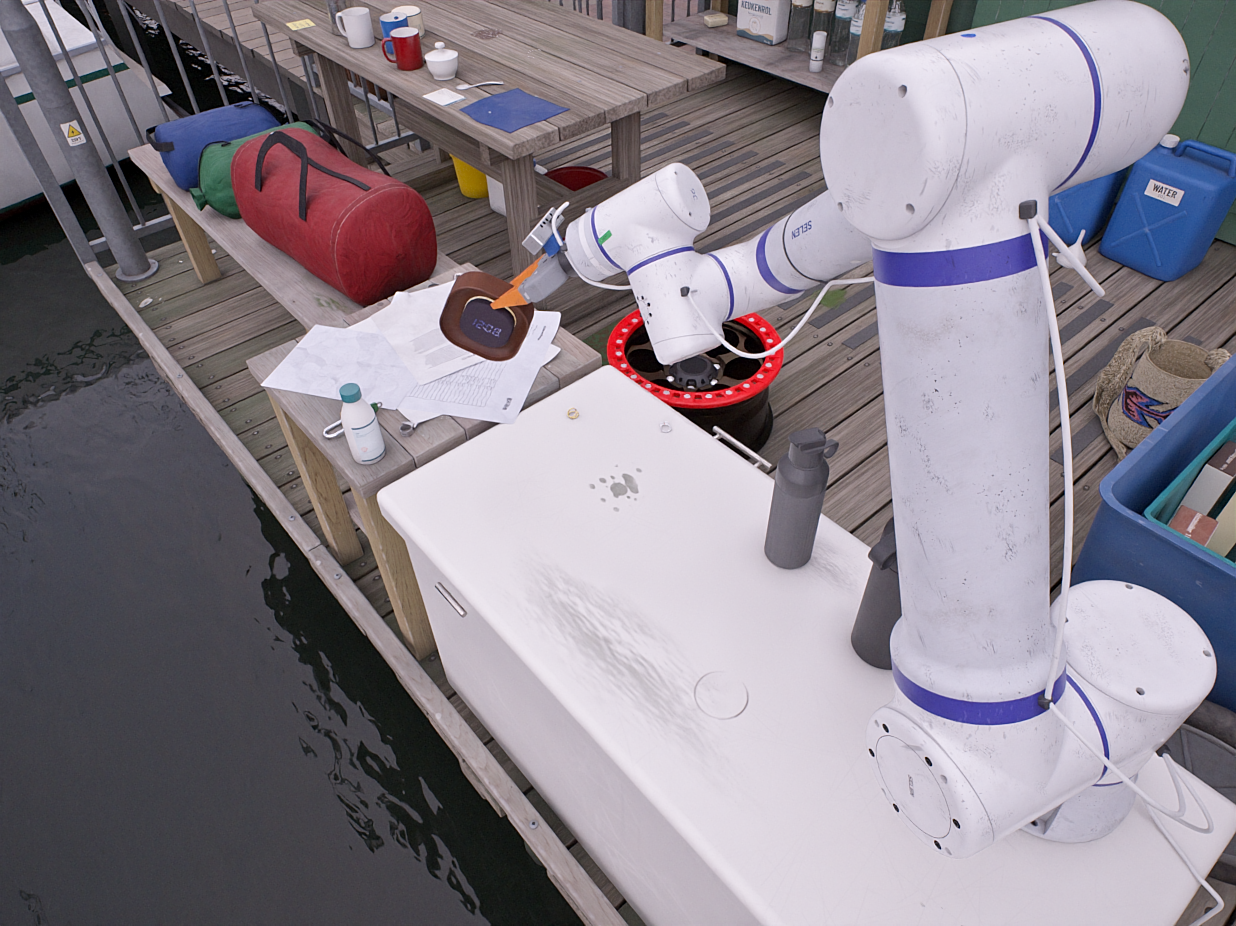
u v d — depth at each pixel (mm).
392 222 2013
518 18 2723
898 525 776
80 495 3792
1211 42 2763
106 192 2875
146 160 2758
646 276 1153
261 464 2376
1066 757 816
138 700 3045
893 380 708
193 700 3037
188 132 2495
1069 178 650
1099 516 1427
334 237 1960
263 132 2449
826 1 3575
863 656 1173
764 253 1118
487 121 2157
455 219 3328
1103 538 1431
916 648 809
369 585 2060
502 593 1287
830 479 2262
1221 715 1329
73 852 2668
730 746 1100
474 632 1441
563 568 1317
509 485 1448
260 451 2413
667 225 1130
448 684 1860
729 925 1120
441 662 1900
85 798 2792
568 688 1168
